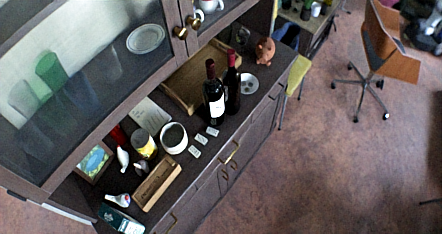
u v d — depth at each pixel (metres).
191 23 0.548
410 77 1.277
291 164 1.655
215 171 0.983
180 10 0.528
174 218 0.784
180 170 0.784
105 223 0.680
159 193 0.722
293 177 1.599
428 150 1.599
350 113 1.872
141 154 0.767
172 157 0.816
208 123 0.889
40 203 0.415
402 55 1.184
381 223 1.336
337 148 1.700
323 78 2.102
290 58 1.067
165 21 0.513
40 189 0.402
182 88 0.977
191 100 0.941
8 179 0.317
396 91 1.989
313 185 1.554
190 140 0.852
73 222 1.424
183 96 0.954
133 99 0.550
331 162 1.640
